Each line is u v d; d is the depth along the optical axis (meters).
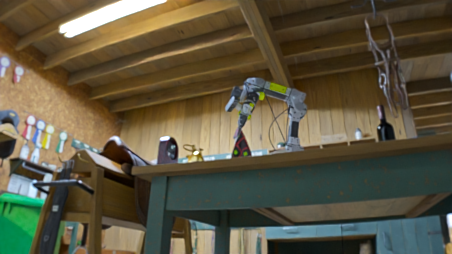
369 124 3.173
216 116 3.943
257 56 3.150
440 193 0.765
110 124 4.275
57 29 2.654
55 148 3.309
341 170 0.885
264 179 0.963
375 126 3.139
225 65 3.259
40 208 1.986
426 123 4.458
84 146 3.724
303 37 3.011
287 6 2.635
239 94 1.500
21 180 2.826
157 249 0.988
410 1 2.301
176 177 1.085
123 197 1.285
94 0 2.569
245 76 3.604
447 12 2.516
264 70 3.539
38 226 1.157
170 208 1.044
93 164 1.199
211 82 3.757
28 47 3.070
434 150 0.802
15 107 2.865
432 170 0.785
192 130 3.993
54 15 2.718
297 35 2.988
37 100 3.140
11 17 2.700
